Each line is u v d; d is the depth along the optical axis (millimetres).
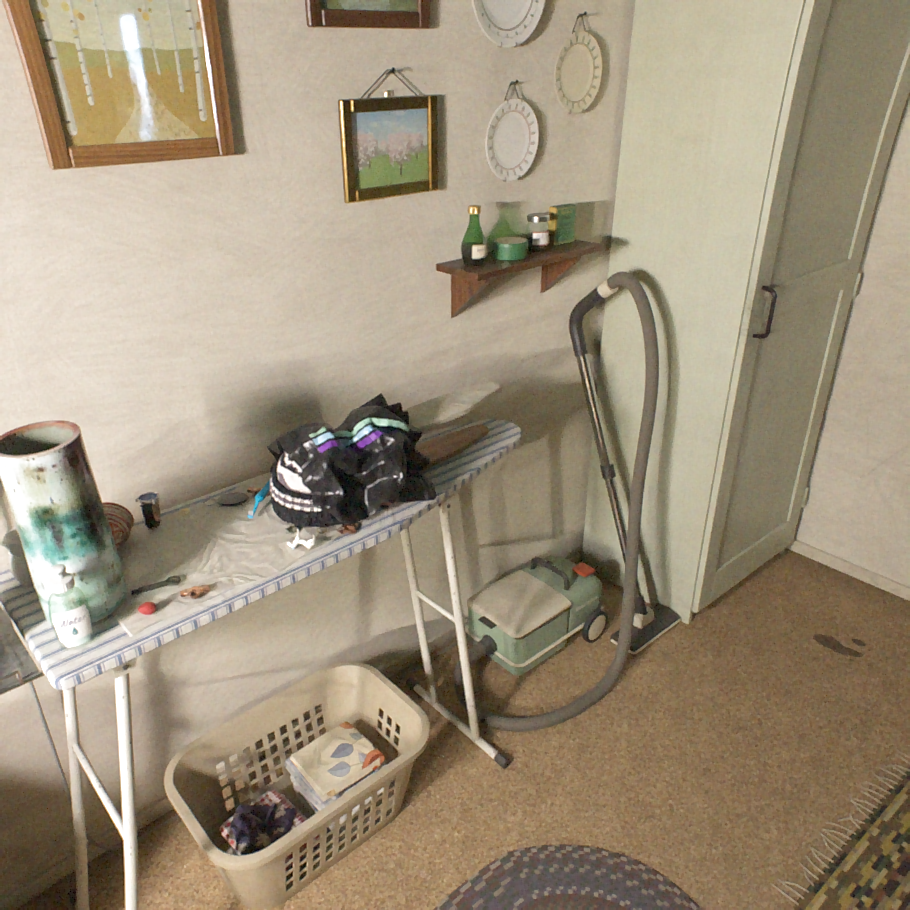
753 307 2040
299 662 2063
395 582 2211
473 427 1827
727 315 2089
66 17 1235
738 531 2502
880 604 2617
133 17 1293
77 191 1328
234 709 1966
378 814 1821
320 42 1523
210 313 1560
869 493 2630
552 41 1915
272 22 1450
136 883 1375
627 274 2125
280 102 1510
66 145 1280
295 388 1756
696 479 2325
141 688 1758
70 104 1273
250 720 1869
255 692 1994
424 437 1813
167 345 1523
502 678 2315
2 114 1227
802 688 2275
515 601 2315
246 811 1822
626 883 1745
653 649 2424
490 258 1945
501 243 1912
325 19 1497
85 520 1161
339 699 2030
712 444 2246
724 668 2349
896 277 2371
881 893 1748
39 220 1305
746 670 2341
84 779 1741
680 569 2478
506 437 1809
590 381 2340
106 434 1503
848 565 2751
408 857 1807
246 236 1556
